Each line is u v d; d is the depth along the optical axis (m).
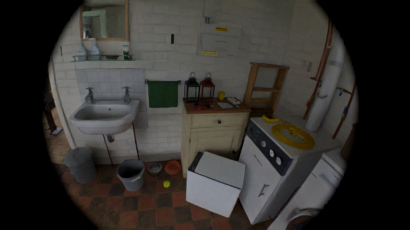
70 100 1.151
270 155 0.871
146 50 1.137
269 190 0.873
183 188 1.393
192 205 1.236
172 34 1.123
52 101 1.733
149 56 1.162
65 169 1.350
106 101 1.194
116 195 1.226
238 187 0.952
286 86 1.438
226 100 1.408
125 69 1.154
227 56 1.232
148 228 1.007
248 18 1.197
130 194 1.260
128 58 1.017
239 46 1.297
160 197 1.276
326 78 0.829
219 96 1.378
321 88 0.872
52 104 1.795
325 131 0.986
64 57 0.985
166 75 1.268
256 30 1.261
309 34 1.116
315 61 1.093
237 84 1.469
